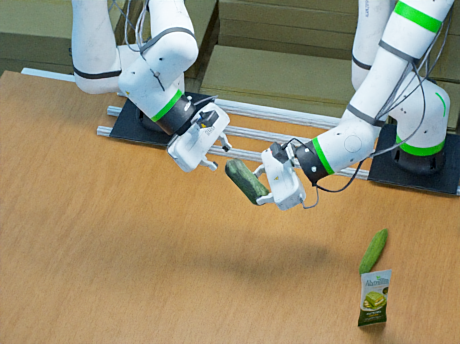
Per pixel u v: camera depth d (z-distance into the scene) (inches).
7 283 139.38
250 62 205.14
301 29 206.25
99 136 156.53
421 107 144.43
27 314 136.21
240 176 134.77
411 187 149.68
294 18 205.00
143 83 130.79
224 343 133.20
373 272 130.08
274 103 197.87
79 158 153.70
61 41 187.00
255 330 134.42
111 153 154.31
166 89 131.79
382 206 147.56
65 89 163.01
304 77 202.35
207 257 141.95
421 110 144.49
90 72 148.93
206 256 142.06
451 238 143.86
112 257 142.03
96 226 145.50
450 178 149.32
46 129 157.51
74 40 147.54
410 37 134.53
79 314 136.15
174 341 133.43
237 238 144.02
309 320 135.37
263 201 134.36
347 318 135.54
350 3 201.62
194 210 147.25
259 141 155.72
